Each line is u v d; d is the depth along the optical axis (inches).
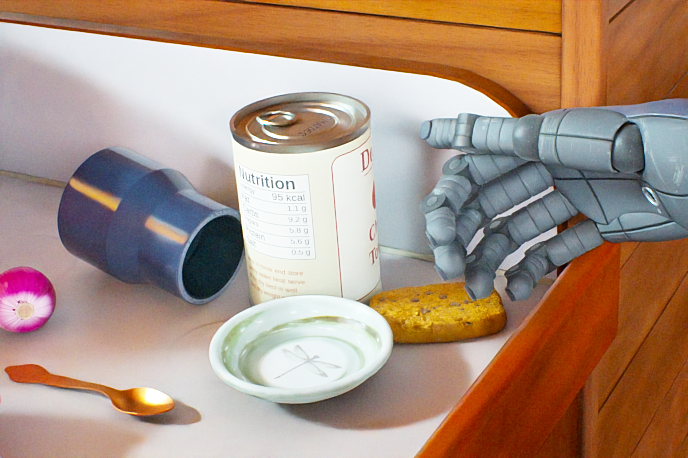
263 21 30.99
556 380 26.03
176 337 28.49
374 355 26.18
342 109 28.33
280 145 26.40
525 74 28.05
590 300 27.13
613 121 22.83
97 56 33.48
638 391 35.83
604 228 25.03
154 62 32.57
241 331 27.20
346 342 27.05
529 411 24.86
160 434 25.25
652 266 34.80
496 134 23.90
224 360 26.20
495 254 25.24
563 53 27.19
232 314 29.22
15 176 37.05
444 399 25.62
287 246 27.53
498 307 27.65
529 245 29.28
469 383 26.06
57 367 27.73
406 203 30.52
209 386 26.65
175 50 32.04
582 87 27.27
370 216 28.13
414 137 29.57
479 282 24.41
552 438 29.79
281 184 26.84
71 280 31.24
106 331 28.95
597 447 33.07
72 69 34.15
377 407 25.54
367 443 24.50
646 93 31.29
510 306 28.65
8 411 26.36
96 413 26.06
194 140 33.06
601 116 22.97
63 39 33.82
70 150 35.57
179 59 32.11
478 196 25.38
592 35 26.65
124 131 34.19
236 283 30.51
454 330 27.32
